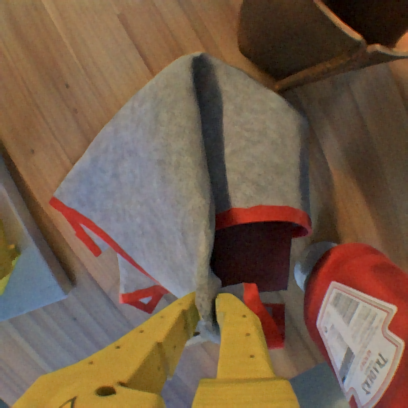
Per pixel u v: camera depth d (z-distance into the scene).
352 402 0.131
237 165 0.158
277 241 0.172
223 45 0.187
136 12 0.177
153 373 0.078
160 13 0.179
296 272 0.230
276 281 0.179
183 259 0.135
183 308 0.101
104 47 0.182
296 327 0.254
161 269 0.164
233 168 0.157
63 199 0.198
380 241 0.236
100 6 0.174
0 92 0.184
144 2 0.176
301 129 0.185
